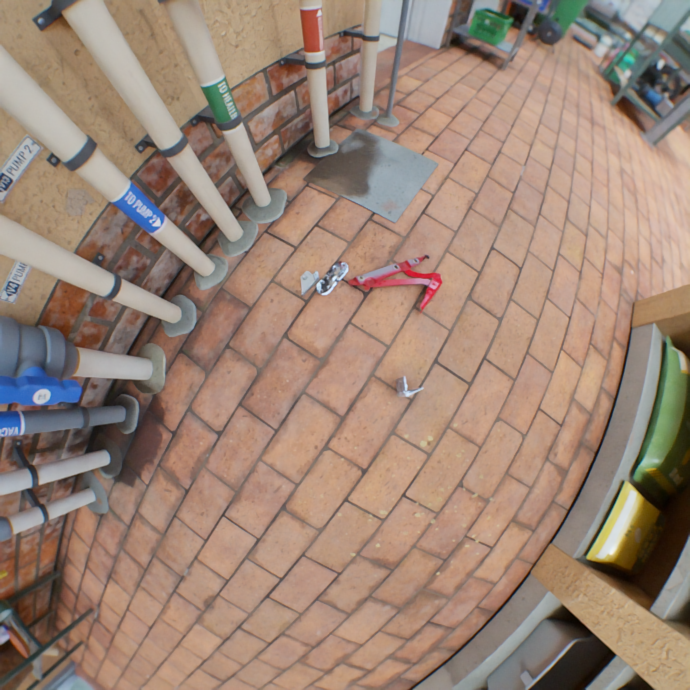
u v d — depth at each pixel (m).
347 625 0.476
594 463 0.532
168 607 0.471
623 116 0.881
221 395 0.582
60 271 0.245
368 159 0.685
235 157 0.453
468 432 0.564
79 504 0.452
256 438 0.566
